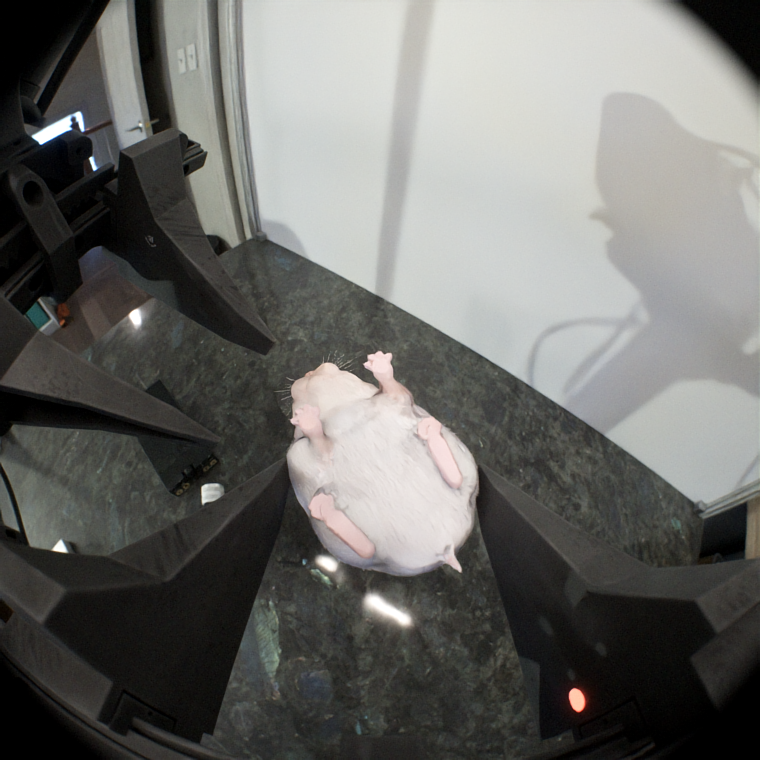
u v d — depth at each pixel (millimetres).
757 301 175
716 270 198
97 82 2012
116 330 469
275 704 205
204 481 345
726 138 116
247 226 1272
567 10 126
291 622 265
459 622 279
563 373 422
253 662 231
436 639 267
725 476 297
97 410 56
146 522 300
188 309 99
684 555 311
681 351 277
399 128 325
